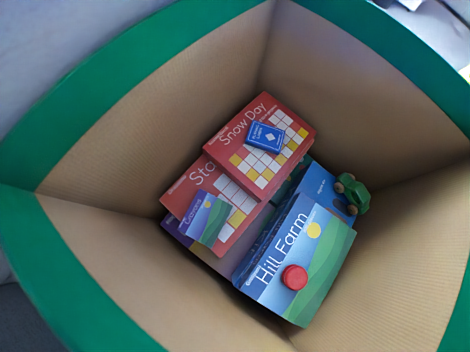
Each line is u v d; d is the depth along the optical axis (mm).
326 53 363
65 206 217
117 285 175
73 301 110
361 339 256
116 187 328
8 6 76
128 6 160
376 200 530
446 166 322
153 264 302
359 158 531
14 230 109
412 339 180
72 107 164
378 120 394
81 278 139
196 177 502
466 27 2165
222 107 507
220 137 486
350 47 317
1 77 101
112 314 132
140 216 510
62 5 109
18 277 88
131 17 173
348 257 476
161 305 206
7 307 176
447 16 2090
